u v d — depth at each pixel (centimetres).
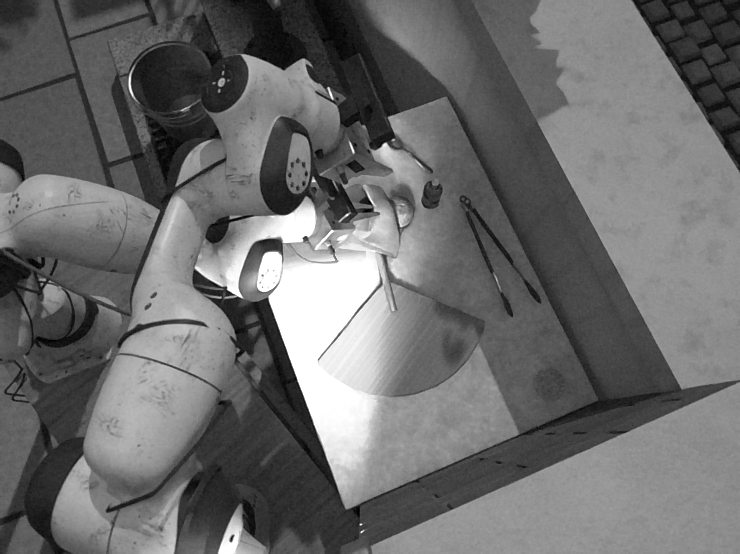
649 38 98.9
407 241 120.8
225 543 56.1
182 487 54.9
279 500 119.9
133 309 58.9
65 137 222.3
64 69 230.7
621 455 63.6
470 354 113.8
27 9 238.3
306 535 118.1
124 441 49.8
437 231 121.5
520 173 113.0
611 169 91.8
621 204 90.2
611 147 92.9
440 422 110.7
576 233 100.2
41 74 229.9
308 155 67.1
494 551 56.5
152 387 51.4
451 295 117.7
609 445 65.8
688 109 95.1
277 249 91.9
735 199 90.8
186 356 53.2
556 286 116.4
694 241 88.7
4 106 225.6
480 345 114.9
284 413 181.6
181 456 52.9
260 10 169.1
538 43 98.2
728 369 83.3
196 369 53.5
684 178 91.6
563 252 107.7
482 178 125.1
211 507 55.2
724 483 55.0
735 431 61.2
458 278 118.7
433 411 111.2
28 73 229.9
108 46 218.5
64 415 123.9
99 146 222.1
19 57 231.9
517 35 98.6
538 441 91.4
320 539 118.0
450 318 115.5
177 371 52.5
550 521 57.8
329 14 226.0
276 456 122.3
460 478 86.5
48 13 237.9
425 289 118.0
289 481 121.0
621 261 87.6
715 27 242.7
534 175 107.5
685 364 83.4
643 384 97.2
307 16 204.0
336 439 109.5
